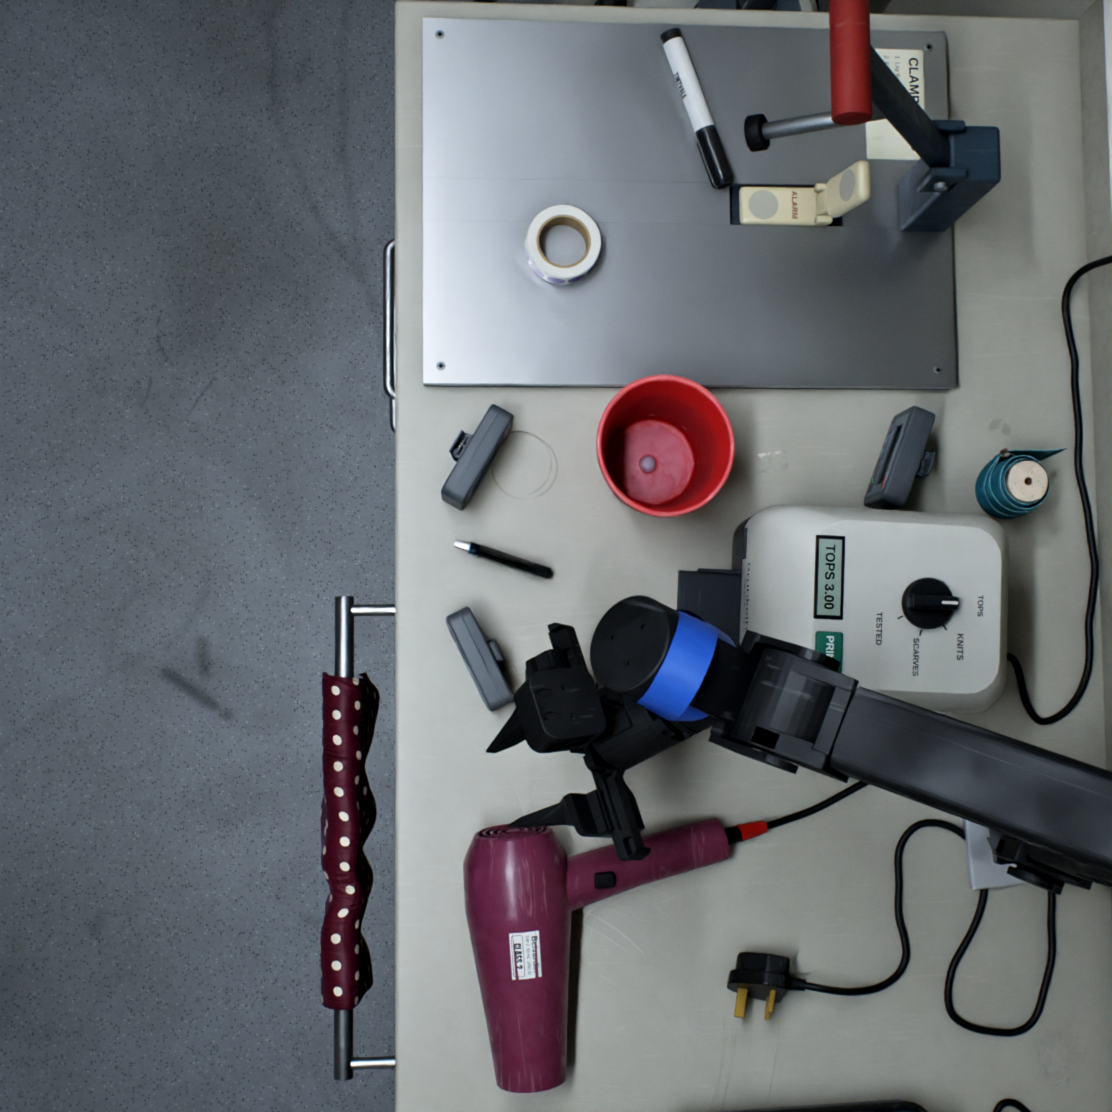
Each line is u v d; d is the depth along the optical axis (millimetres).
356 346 2181
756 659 994
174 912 2097
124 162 2174
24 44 2175
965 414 1315
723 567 1286
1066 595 1309
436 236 1272
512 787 1257
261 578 2143
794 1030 1260
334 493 2161
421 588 1264
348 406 2173
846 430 1305
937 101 1318
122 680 2116
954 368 1300
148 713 2116
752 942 1263
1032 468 1238
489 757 1257
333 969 1306
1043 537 1312
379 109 2211
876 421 1308
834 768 938
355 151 2203
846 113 969
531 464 1280
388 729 2141
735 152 1299
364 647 2148
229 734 2123
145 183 2174
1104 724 1303
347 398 2174
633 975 1253
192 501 2144
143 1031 2081
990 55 1343
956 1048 1271
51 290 2151
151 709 2116
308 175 2194
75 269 2156
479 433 1220
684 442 1284
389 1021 2110
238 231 2180
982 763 897
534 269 1268
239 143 2190
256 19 2206
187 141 2184
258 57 2202
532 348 1271
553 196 1283
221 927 2101
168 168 2178
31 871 2086
